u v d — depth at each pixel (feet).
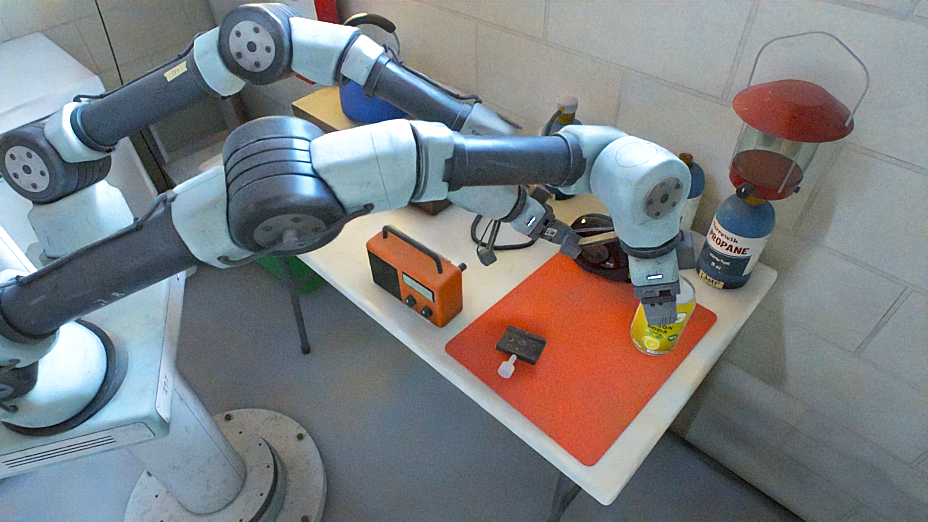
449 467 5.148
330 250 3.777
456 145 1.800
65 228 3.038
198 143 8.087
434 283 3.010
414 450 5.282
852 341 3.475
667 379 2.953
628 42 3.463
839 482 4.174
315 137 1.747
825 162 3.015
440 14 4.497
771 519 4.698
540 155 1.937
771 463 4.592
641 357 3.045
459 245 3.763
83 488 5.121
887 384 3.459
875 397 3.569
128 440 2.698
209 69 2.598
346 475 5.129
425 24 4.688
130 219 3.340
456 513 4.846
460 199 2.665
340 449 5.316
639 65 3.496
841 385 3.705
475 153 1.837
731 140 3.333
